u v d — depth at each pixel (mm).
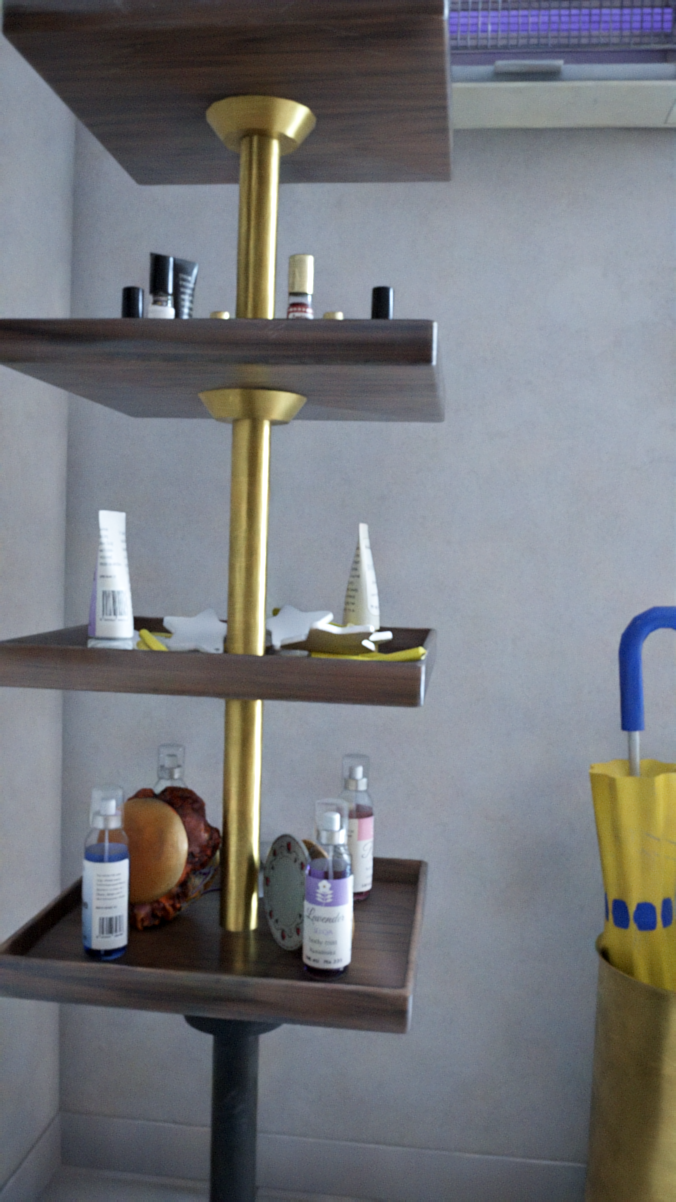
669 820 1163
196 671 777
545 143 1332
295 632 973
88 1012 1471
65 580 1441
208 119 915
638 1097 1127
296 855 895
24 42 784
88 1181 1446
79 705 1449
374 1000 773
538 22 1211
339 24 744
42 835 1397
